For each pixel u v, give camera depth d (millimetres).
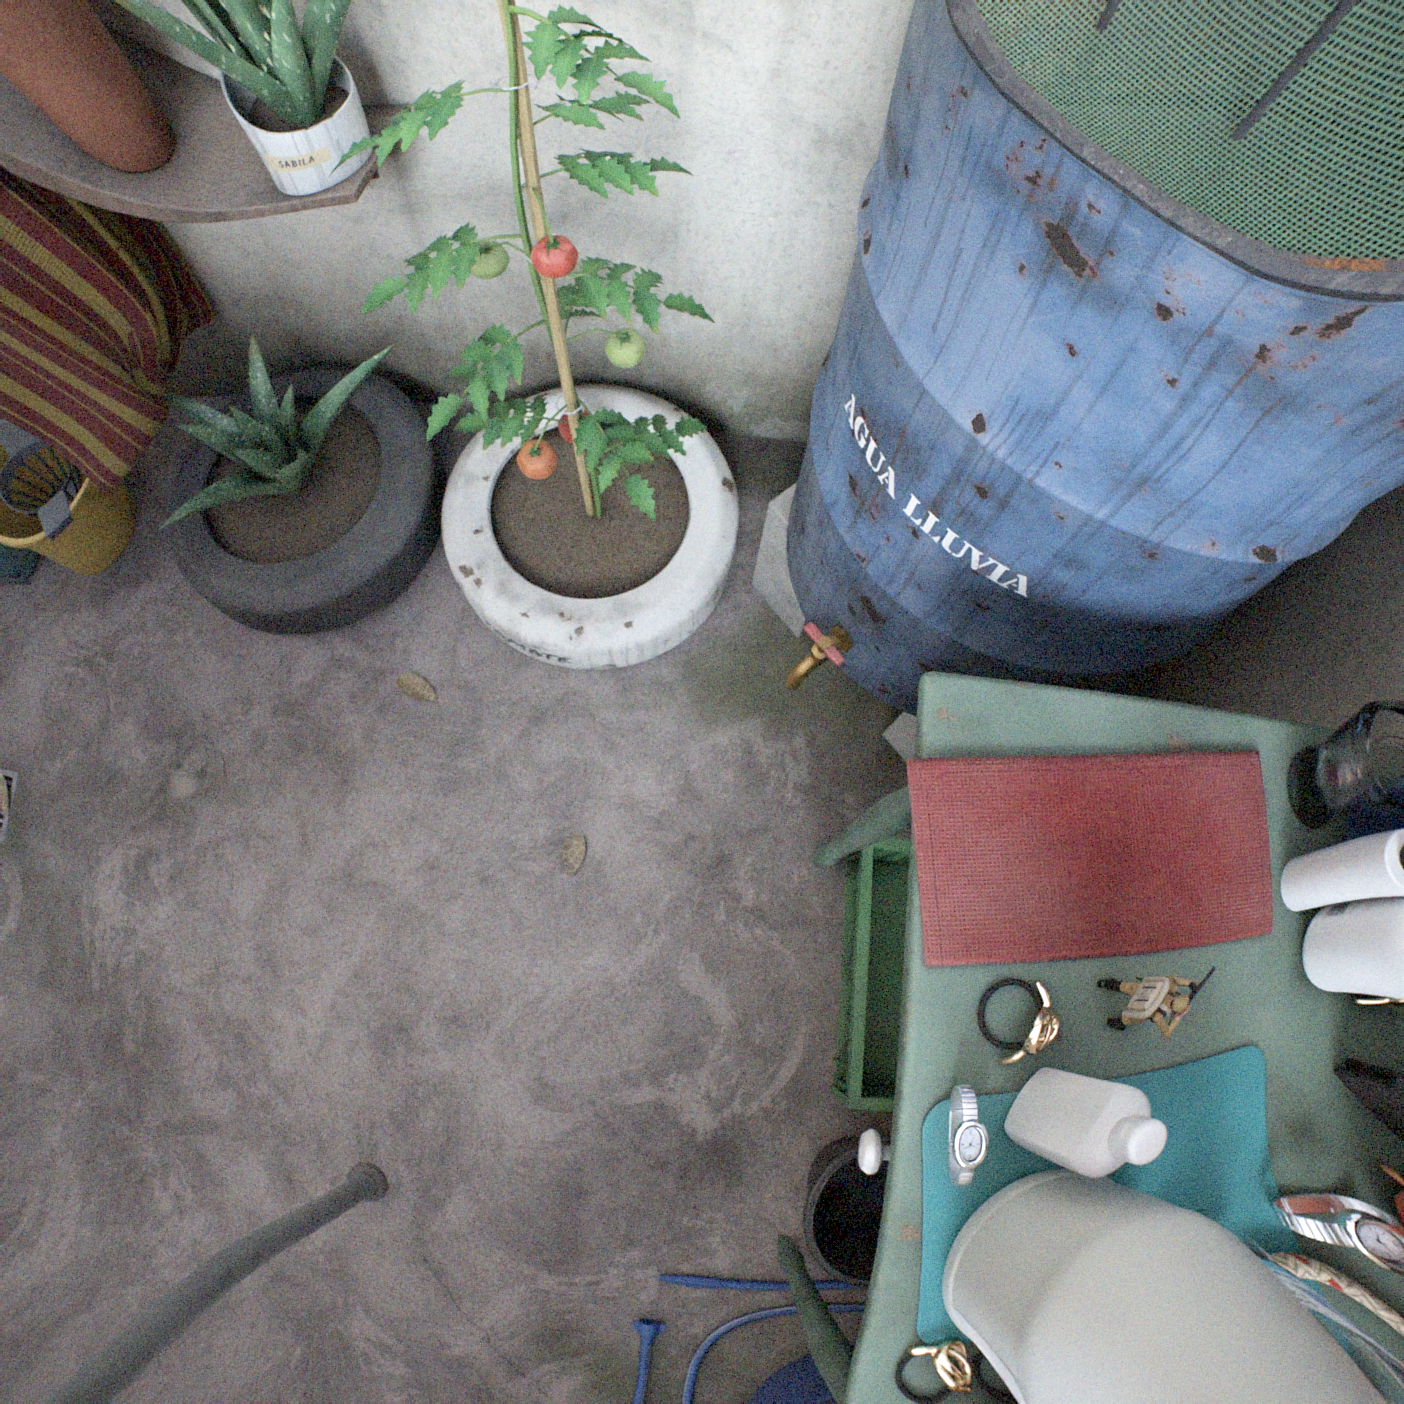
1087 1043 582
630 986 1370
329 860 1414
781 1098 1329
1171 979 525
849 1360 743
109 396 1124
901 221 600
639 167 818
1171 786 625
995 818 618
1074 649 860
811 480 1025
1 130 874
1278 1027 581
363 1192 1199
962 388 631
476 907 1398
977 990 591
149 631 1517
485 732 1477
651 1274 1251
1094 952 595
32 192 970
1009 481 665
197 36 694
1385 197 357
